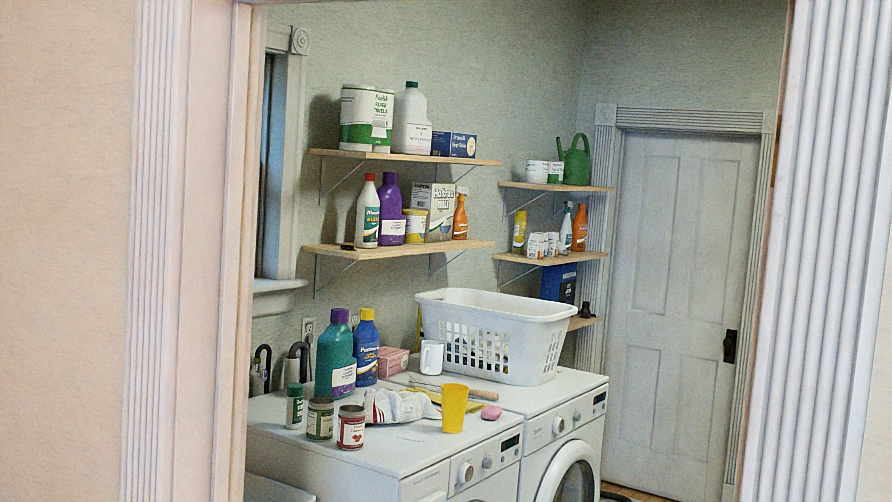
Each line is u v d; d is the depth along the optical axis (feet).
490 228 13.778
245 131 4.934
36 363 5.423
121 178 4.899
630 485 16.196
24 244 5.424
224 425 5.015
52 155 5.225
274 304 9.761
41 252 5.334
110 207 4.963
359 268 11.073
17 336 5.516
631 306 16.039
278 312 9.846
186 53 4.544
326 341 9.204
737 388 14.635
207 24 4.616
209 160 4.738
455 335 11.792
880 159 2.806
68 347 5.240
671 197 15.524
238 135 4.840
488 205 13.638
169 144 4.573
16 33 5.353
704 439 15.437
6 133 5.464
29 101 5.318
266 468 8.238
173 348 4.705
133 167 4.735
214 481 5.013
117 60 4.864
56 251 5.254
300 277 10.155
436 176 12.268
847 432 2.895
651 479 15.973
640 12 15.234
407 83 10.766
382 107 10.082
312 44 9.858
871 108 2.808
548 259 13.731
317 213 10.272
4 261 5.548
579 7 15.523
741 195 14.854
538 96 14.612
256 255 9.881
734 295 15.004
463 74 12.581
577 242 15.179
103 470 5.123
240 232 4.994
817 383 2.953
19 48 5.344
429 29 11.738
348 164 10.644
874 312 2.837
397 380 10.315
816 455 2.951
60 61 5.136
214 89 4.709
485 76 13.100
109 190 4.960
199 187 4.702
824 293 2.917
